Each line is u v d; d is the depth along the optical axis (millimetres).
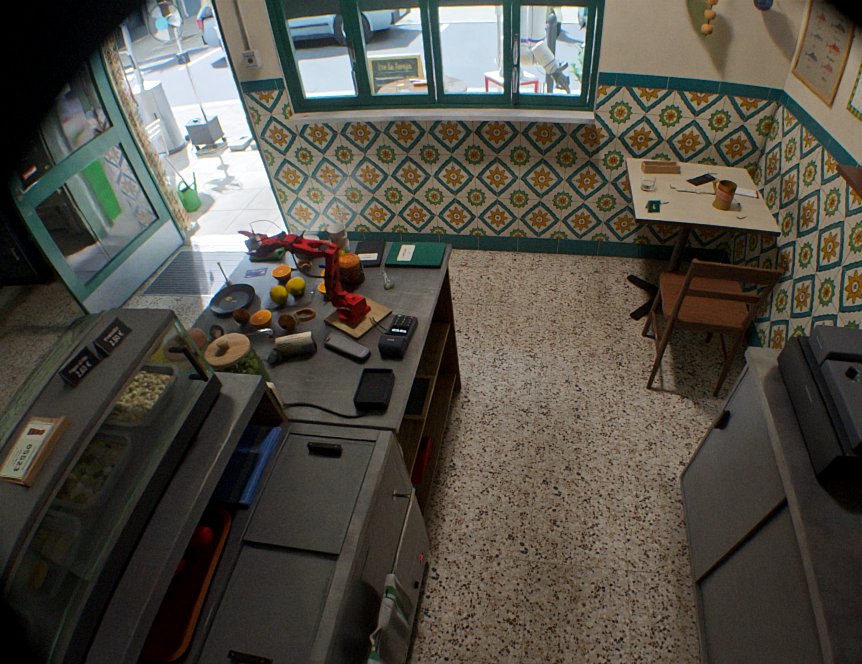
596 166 2692
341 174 2916
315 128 2685
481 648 1652
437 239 3229
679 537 1896
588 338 2663
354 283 1621
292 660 875
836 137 1740
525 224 3058
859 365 1080
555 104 2468
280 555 1016
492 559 1864
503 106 2496
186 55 4129
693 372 2476
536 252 3217
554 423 2286
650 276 3025
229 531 1033
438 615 1730
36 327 2945
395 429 1240
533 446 2203
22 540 566
